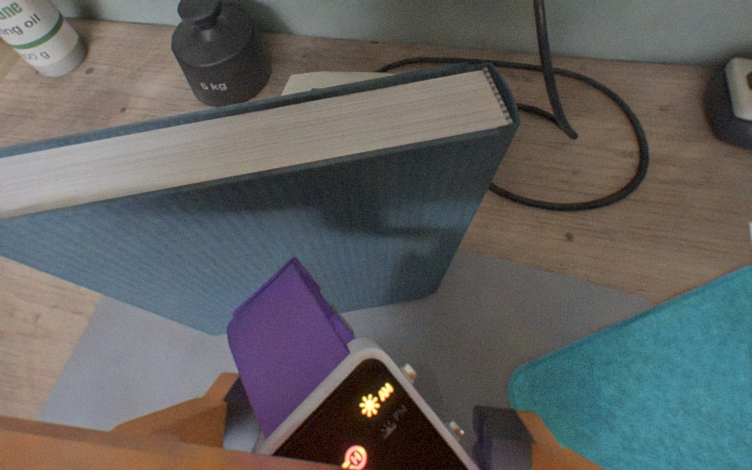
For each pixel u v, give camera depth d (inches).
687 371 11.68
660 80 17.30
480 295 13.35
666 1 15.53
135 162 5.64
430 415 3.49
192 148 5.67
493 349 12.50
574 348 12.24
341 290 10.87
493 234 14.54
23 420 2.82
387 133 5.49
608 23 16.84
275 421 3.49
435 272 10.79
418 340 12.83
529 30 17.94
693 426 11.02
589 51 18.22
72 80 20.83
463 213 7.42
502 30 18.24
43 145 5.83
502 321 12.88
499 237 14.47
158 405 12.59
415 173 5.75
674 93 16.89
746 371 11.65
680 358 11.85
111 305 14.37
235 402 3.87
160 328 13.79
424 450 3.43
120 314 14.17
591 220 14.46
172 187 5.23
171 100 19.44
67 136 5.85
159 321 13.92
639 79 17.43
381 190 6.05
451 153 5.42
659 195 14.70
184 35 17.42
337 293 11.09
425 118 5.56
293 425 3.34
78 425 12.52
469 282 13.59
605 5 16.19
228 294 9.51
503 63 18.32
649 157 15.51
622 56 18.07
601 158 15.68
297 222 6.58
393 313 13.32
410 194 6.33
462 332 12.83
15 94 20.70
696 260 13.43
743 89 14.59
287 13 20.06
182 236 6.35
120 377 13.11
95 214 5.33
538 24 11.44
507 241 14.36
